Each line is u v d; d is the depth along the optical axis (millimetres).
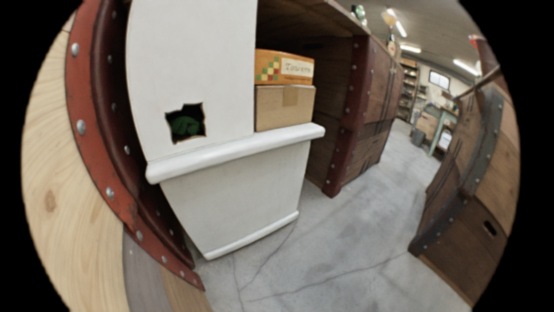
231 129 292
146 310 79
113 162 173
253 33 209
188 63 185
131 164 235
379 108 662
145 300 93
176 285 220
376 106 627
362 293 363
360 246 550
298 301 375
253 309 347
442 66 1703
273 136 336
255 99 310
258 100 307
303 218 703
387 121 860
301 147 443
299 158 463
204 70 206
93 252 55
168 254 275
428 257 359
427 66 2207
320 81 648
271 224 576
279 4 241
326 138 741
